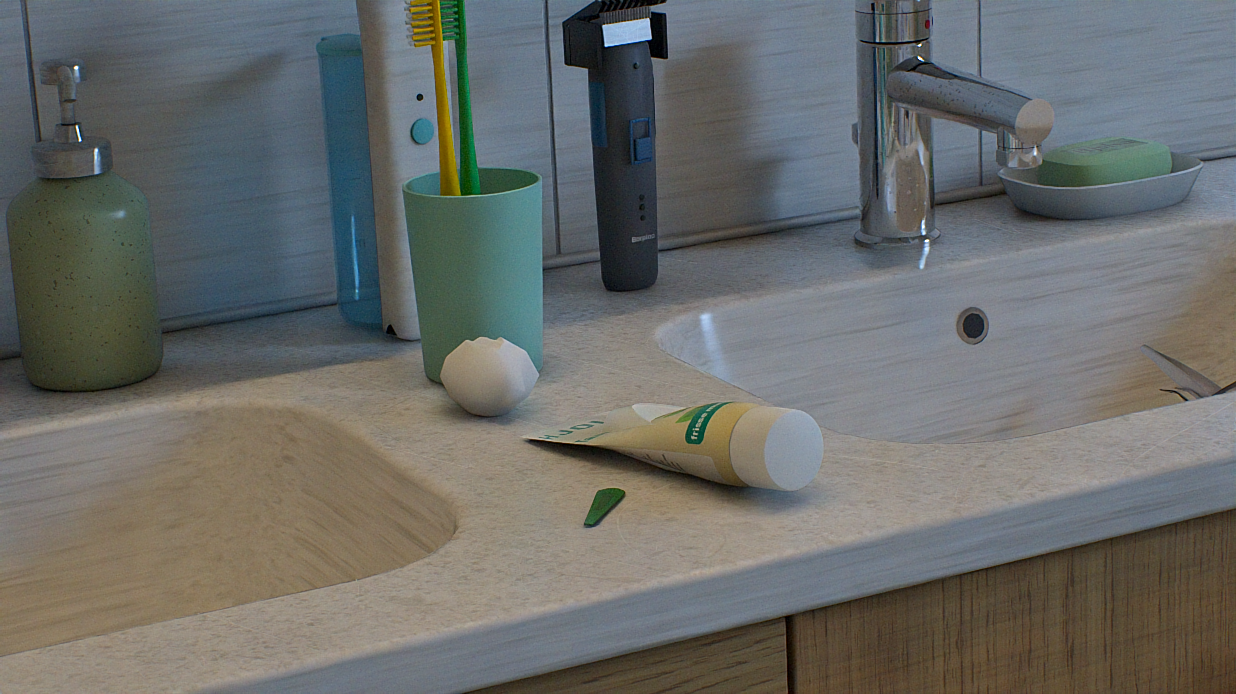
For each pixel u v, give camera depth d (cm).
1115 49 166.0
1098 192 154.2
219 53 138.7
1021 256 148.5
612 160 141.5
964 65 160.9
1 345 136.6
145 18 136.4
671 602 100.1
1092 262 150.6
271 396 127.1
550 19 147.2
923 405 145.3
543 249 150.3
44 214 126.8
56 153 127.3
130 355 129.4
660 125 152.0
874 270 145.9
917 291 145.4
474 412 122.0
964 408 146.4
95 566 124.9
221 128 139.7
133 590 125.6
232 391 128.2
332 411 124.1
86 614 124.4
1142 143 159.5
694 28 151.6
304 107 141.6
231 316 141.3
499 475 113.3
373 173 133.5
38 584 123.7
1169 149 159.6
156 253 139.6
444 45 133.3
